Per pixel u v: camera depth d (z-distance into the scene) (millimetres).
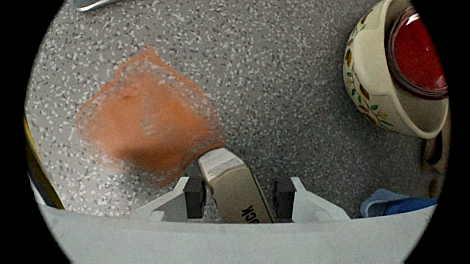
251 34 162
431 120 159
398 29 122
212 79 153
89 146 129
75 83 125
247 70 161
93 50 128
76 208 126
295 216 95
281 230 58
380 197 183
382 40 121
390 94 124
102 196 131
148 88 140
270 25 167
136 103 137
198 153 151
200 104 151
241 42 159
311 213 85
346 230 56
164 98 143
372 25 130
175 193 92
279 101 170
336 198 191
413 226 53
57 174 122
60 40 120
